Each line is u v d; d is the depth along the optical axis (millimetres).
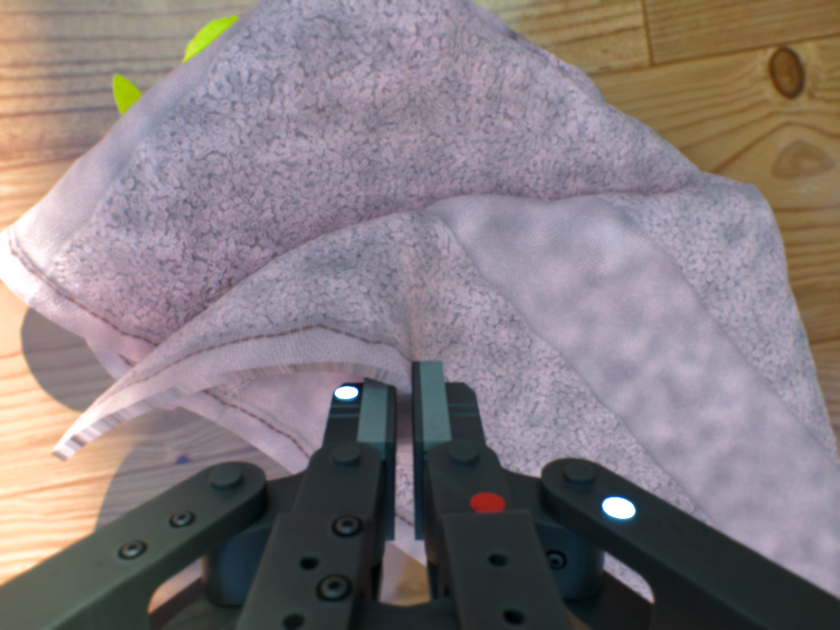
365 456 112
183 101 143
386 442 119
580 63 205
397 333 146
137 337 173
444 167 174
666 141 191
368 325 141
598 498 102
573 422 191
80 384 198
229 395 185
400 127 163
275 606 75
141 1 194
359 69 150
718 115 209
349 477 107
